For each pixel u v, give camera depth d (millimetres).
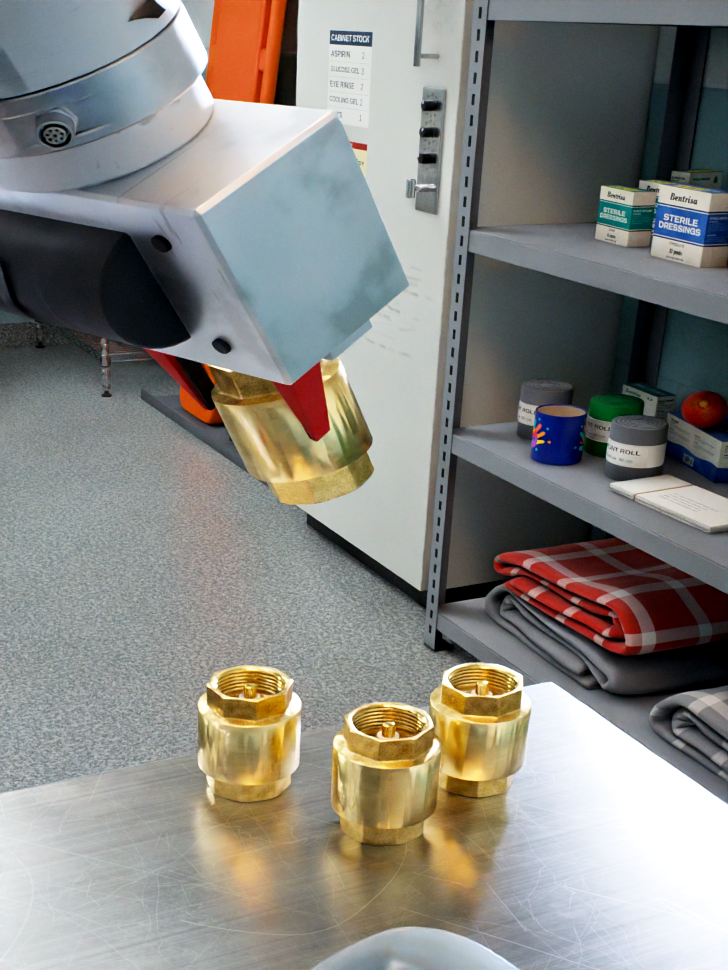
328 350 412
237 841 635
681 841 646
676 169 2428
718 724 2034
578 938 575
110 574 2929
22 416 4049
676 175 2259
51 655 2552
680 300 1843
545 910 593
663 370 2557
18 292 413
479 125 2229
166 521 3247
